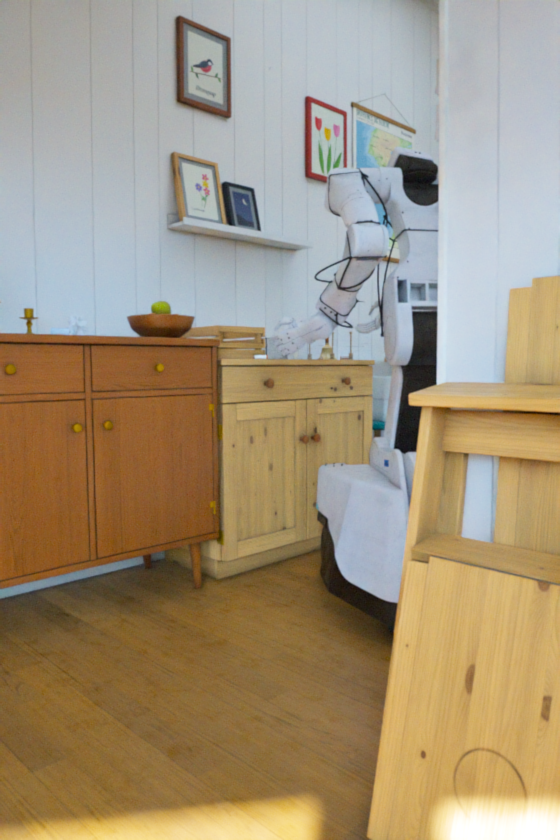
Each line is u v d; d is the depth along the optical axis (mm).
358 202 1679
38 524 1622
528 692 799
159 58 2238
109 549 1768
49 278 2009
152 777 1089
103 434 1737
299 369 2271
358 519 1755
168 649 1596
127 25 2143
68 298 2057
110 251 2151
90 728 1240
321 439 2382
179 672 1474
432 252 1836
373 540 1682
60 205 2020
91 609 1862
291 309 2765
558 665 780
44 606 1884
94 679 1439
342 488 1870
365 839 939
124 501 1793
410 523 996
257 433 2156
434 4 3364
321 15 2796
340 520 1839
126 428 1785
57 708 1313
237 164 2512
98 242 2119
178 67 2280
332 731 1229
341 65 2904
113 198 2147
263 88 2584
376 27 3066
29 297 1968
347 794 1043
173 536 1917
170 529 1908
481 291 1065
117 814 995
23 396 1578
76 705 1326
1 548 1558
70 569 1689
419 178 1859
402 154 1882
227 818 987
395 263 3268
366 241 1633
